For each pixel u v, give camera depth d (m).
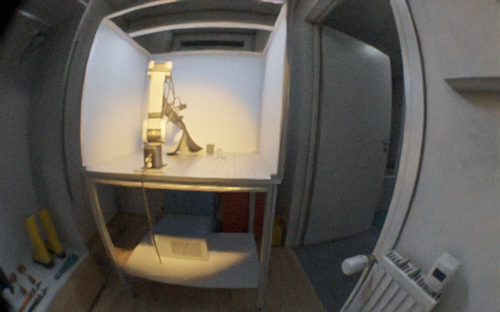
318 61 1.157
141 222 1.524
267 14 1.441
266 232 0.661
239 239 1.207
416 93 0.324
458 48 0.120
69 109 0.704
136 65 0.785
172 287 0.851
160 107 0.544
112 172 0.494
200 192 1.321
